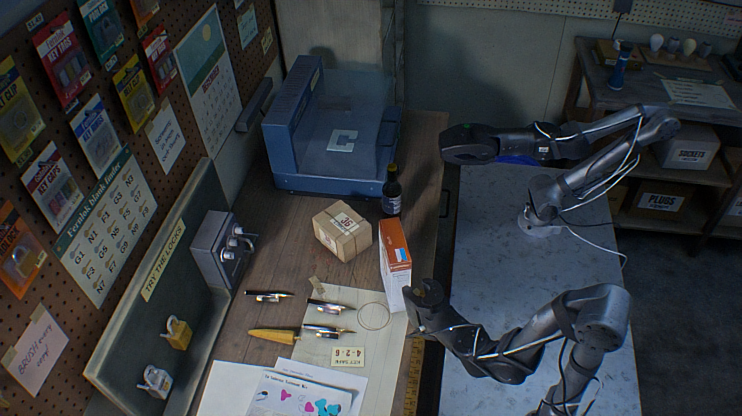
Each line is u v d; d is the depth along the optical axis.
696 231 2.223
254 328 1.181
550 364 1.049
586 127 1.092
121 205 0.912
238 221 1.429
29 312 0.689
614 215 2.329
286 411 1.031
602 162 1.145
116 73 0.854
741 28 1.899
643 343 2.035
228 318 1.204
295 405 1.040
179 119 1.099
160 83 0.972
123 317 0.866
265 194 1.500
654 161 2.094
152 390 0.935
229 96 1.337
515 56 2.302
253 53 1.470
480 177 1.470
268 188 1.517
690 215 2.296
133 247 0.968
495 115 2.573
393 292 1.128
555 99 2.428
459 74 2.437
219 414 1.032
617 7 1.983
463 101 2.549
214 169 1.186
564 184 1.202
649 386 1.894
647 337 2.053
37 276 0.705
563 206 1.371
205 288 1.194
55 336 0.749
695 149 1.960
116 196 0.893
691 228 2.238
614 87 1.823
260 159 1.615
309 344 1.145
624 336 0.586
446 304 0.966
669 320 2.100
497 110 2.548
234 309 1.222
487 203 1.396
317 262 1.311
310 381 1.079
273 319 1.197
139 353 0.920
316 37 1.652
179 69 1.065
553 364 1.049
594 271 1.212
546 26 2.157
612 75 1.816
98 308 0.861
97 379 0.789
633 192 2.258
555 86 2.374
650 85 1.853
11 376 0.649
